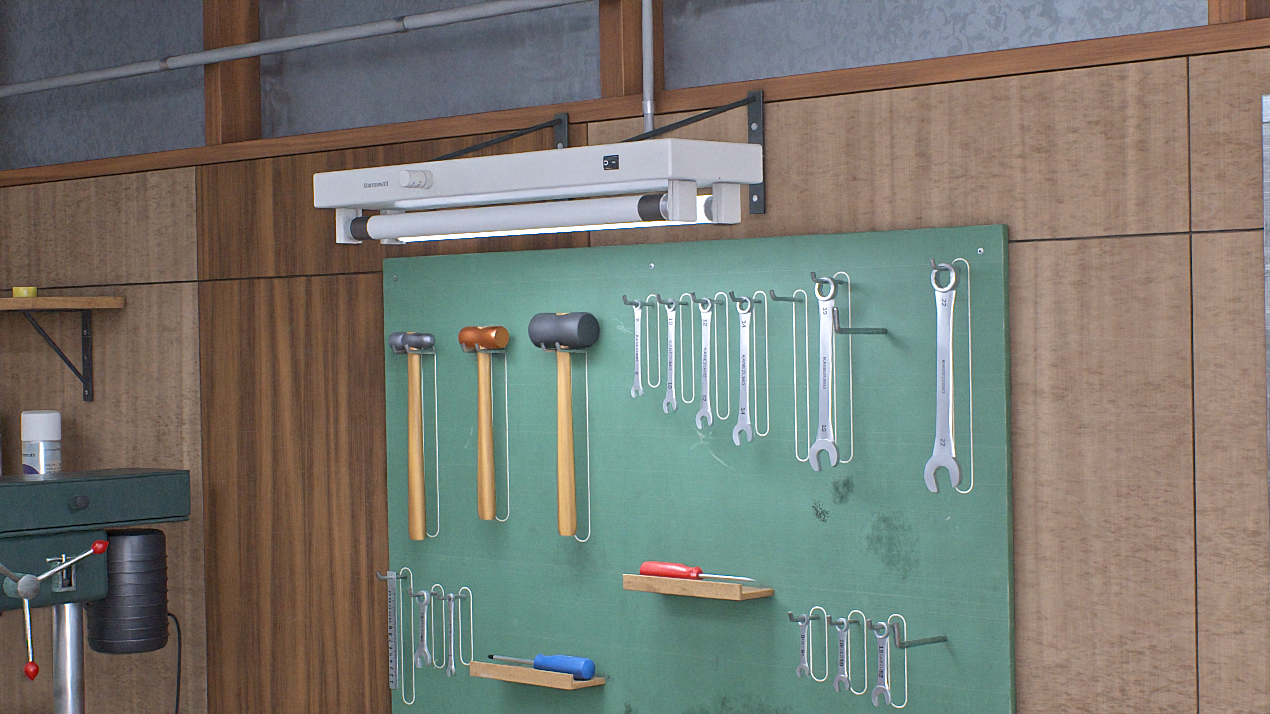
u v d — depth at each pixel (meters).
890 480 2.619
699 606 2.836
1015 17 2.601
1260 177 2.295
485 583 3.118
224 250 3.555
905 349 2.599
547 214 2.613
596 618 2.966
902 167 2.614
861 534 2.651
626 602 2.926
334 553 3.377
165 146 3.812
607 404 2.943
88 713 3.864
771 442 2.745
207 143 3.587
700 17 2.946
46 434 3.692
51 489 3.334
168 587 3.686
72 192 3.862
